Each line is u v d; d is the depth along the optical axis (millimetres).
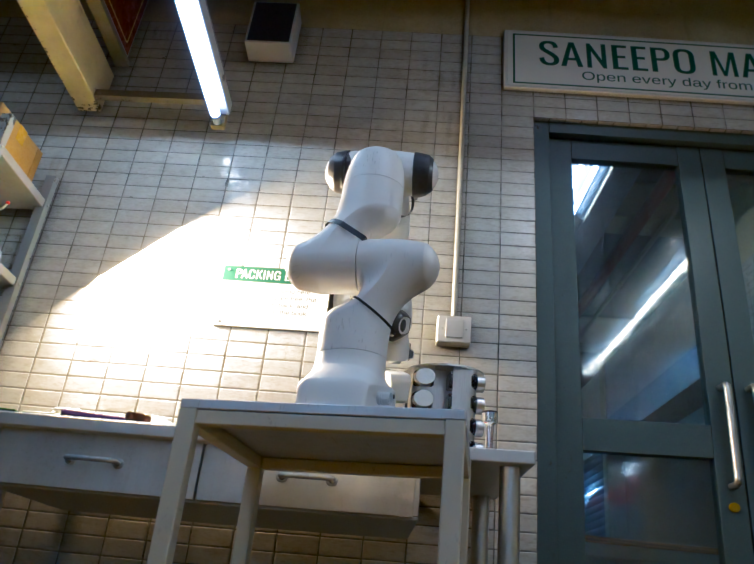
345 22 2728
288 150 2442
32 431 1496
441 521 943
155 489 1439
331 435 1158
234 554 1288
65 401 2032
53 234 2295
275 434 1184
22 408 2023
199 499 1429
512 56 2608
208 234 2289
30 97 2569
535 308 2157
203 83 2209
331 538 1853
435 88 2567
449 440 994
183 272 2225
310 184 2375
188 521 1822
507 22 2722
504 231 2284
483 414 1585
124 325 2143
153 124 2502
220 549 1842
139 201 2351
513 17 2735
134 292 2194
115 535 1859
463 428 999
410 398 1785
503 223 2298
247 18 2744
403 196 1586
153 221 2314
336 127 2487
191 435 1044
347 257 1308
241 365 2080
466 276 2210
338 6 2770
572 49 2624
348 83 2581
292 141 2460
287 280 2203
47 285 2208
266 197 2353
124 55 2553
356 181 1414
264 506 1432
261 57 2610
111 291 2196
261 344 2111
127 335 2127
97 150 2452
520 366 2071
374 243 1320
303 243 1354
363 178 1412
